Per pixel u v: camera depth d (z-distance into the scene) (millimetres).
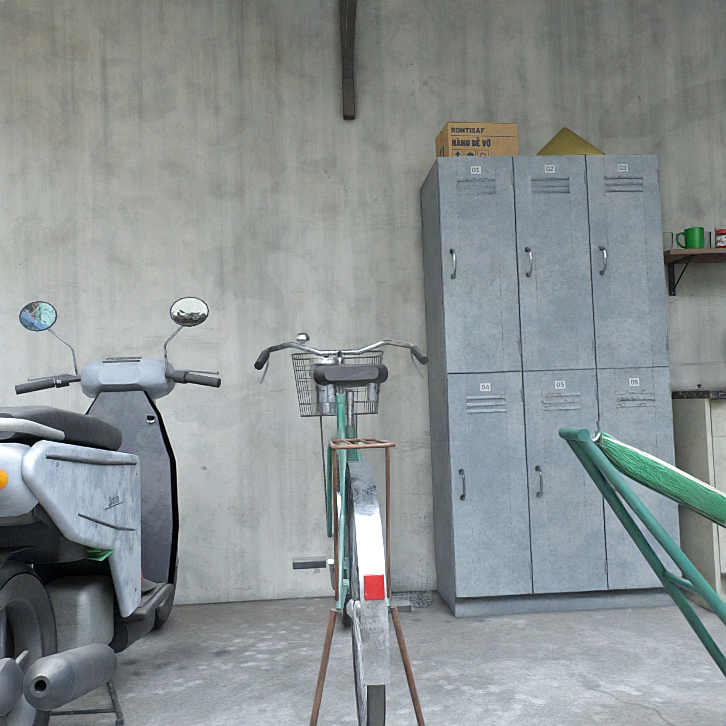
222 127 3375
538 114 3483
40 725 1704
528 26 3503
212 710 2111
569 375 2964
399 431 3357
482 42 3483
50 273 3285
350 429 2107
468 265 2959
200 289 3328
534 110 3483
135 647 2695
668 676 2245
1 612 1610
